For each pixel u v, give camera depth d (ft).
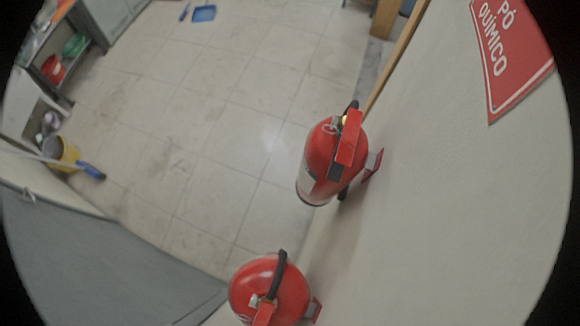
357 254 1.375
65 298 1.183
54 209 2.900
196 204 5.541
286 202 5.597
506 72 0.446
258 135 6.037
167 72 6.586
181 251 5.220
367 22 7.299
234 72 6.562
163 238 5.286
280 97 6.345
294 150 5.944
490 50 0.534
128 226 5.323
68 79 6.678
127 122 6.120
